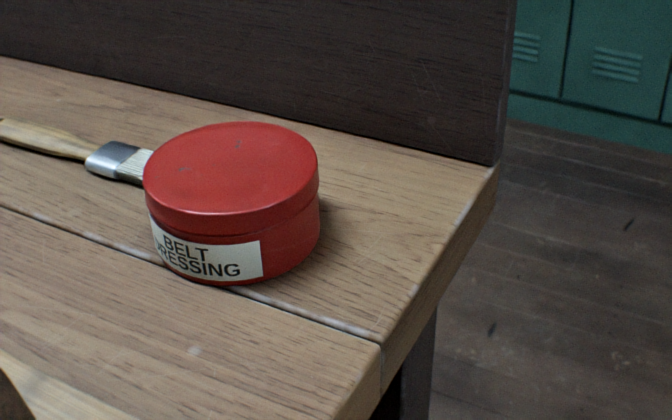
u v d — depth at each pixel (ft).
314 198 1.554
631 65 6.947
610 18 6.822
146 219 1.715
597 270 5.912
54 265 1.587
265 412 1.251
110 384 1.308
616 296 5.650
